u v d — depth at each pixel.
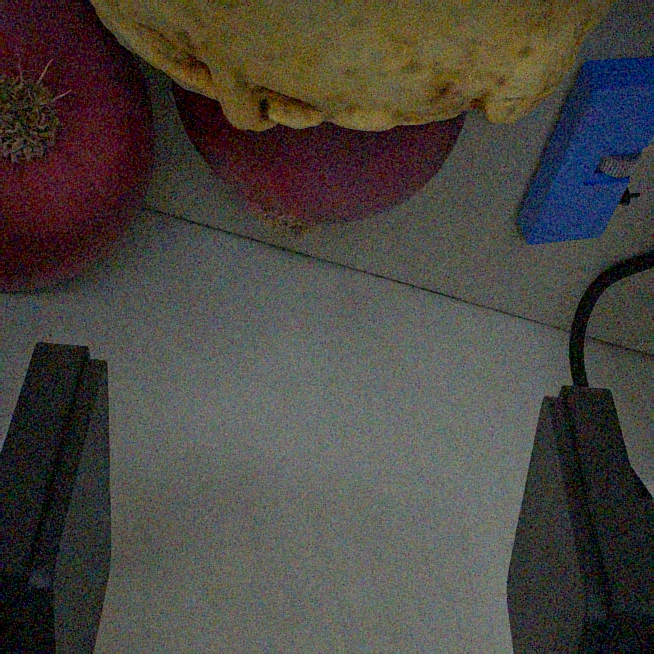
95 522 0.154
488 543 0.506
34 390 0.145
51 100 0.323
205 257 0.473
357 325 0.515
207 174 0.453
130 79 0.345
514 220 0.529
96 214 0.343
